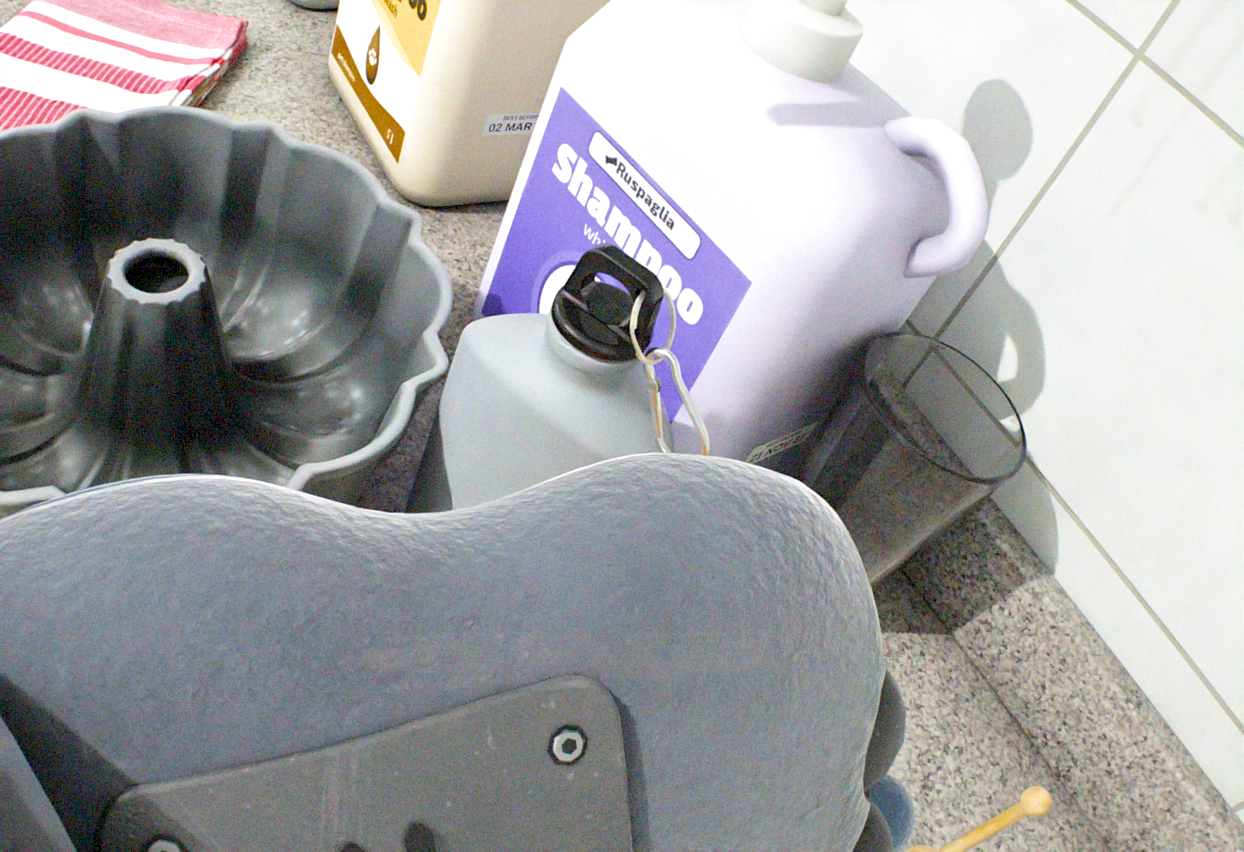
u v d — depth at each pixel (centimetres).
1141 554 46.3
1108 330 45.6
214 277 52.5
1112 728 46.6
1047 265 47.7
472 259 62.6
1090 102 43.6
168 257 41.5
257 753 6.4
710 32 40.7
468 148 61.4
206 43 67.2
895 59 52.2
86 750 6.0
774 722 8.6
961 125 49.9
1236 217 39.1
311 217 51.5
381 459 45.5
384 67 61.9
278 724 6.5
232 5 74.3
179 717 6.3
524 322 38.4
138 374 40.6
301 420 49.2
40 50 61.4
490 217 66.0
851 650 9.2
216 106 64.9
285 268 53.0
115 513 7.0
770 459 51.0
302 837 6.4
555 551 8.0
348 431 48.3
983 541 51.6
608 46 43.0
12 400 44.1
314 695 6.6
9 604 6.2
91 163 47.5
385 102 62.6
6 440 42.4
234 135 48.8
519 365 36.3
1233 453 41.4
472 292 60.6
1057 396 48.8
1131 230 43.5
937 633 54.4
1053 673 49.2
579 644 7.7
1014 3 45.5
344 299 51.5
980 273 51.1
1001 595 51.2
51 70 60.5
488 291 54.8
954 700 51.5
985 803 47.6
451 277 60.8
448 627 7.3
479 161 62.8
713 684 8.2
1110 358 45.8
